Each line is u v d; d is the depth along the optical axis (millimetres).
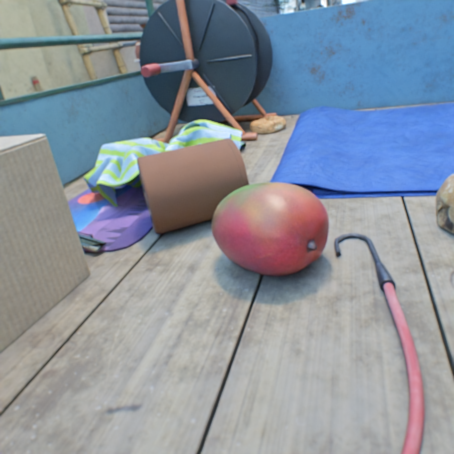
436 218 431
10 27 2366
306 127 815
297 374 259
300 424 226
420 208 459
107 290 384
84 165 788
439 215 412
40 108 684
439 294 314
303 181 529
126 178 548
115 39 908
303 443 215
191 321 324
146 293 371
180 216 454
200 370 274
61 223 379
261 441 219
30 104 663
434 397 230
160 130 1101
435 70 953
